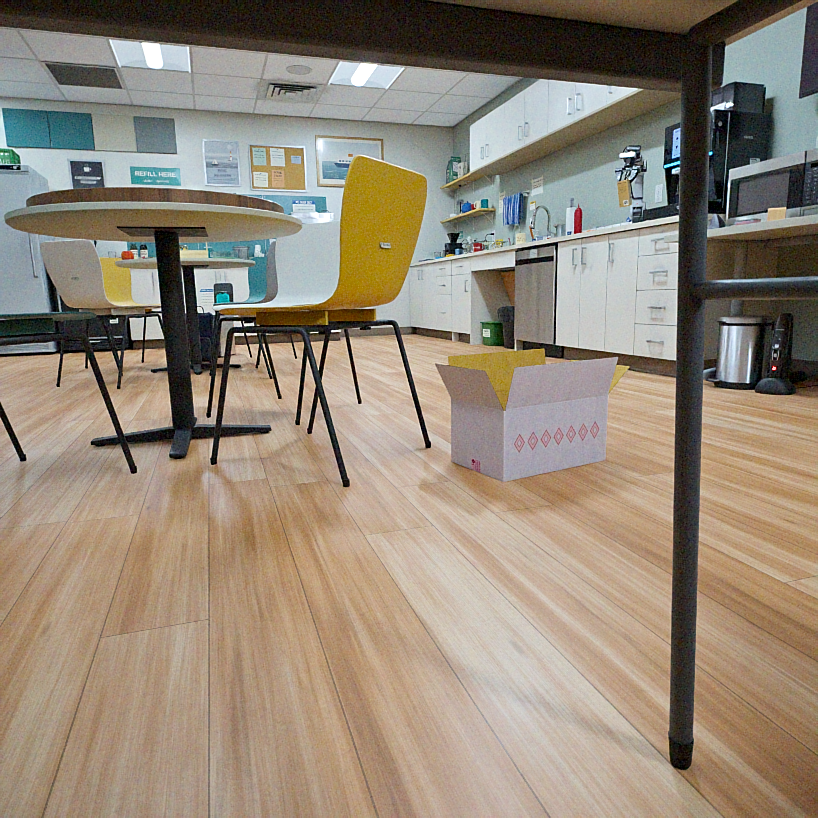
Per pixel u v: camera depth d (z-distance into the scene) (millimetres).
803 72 3009
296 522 1326
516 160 5646
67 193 1642
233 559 1144
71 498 1522
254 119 6693
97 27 413
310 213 6511
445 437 2086
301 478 1649
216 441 1781
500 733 676
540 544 1182
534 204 5723
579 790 596
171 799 596
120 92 5910
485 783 608
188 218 1723
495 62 494
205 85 5769
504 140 5467
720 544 1164
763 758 632
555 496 1458
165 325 2045
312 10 444
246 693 754
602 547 1162
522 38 496
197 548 1199
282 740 673
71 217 1650
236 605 972
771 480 1543
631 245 3561
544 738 667
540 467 1634
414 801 588
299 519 1344
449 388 1715
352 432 2195
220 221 1804
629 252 3583
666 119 4043
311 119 6875
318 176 6984
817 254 3119
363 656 827
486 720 697
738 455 1781
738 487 1495
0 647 867
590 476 1610
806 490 1461
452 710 715
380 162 1521
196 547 1204
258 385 3439
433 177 7422
